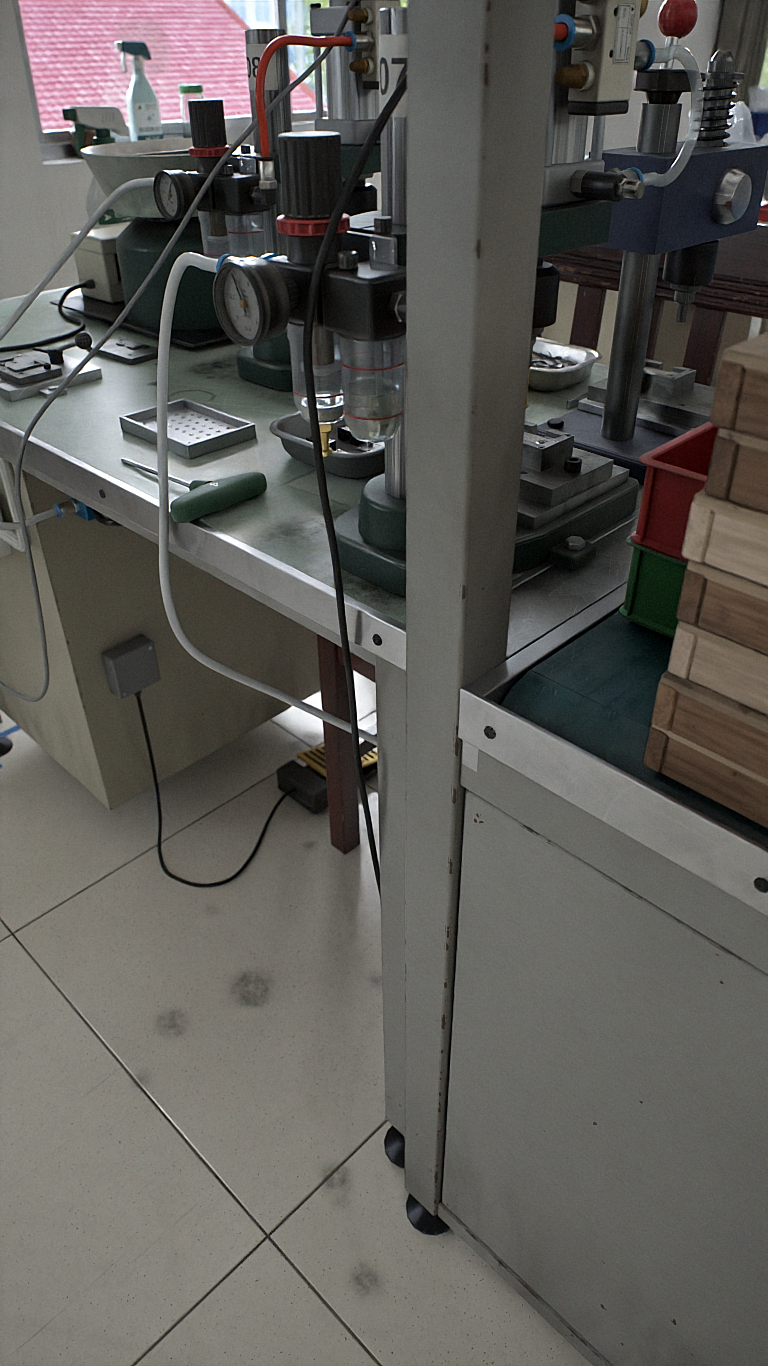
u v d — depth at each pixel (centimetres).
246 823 150.9
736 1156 54.9
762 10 394.1
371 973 126.4
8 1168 104.3
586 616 60.2
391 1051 93.2
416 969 73.0
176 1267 95.6
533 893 58.1
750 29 394.2
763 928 45.1
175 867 143.0
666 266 78.5
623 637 58.2
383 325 47.9
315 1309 92.3
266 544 69.4
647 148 67.2
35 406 96.8
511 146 38.1
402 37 46.4
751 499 37.3
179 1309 92.3
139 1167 104.4
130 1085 112.8
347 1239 97.9
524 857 57.1
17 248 223.6
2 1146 106.4
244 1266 95.7
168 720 141.7
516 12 35.2
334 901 137.1
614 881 52.1
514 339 43.7
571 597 62.2
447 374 43.7
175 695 140.5
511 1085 71.3
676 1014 53.1
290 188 47.5
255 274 46.8
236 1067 114.8
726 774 44.3
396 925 80.3
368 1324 91.1
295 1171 104.0
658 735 46.2
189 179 85.1
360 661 118.9
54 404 97.3
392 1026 90.3
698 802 47.0
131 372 106.4
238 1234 98.3
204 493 72.5
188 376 104.8
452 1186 89.1
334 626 64.2
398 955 82.5
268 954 129.2
